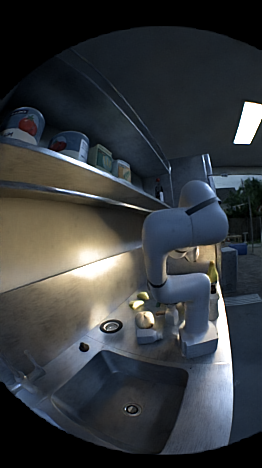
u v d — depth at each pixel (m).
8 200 0.196
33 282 0.284
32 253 0.297
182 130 0.916
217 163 1.592
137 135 0.553
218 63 0.178
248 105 0.454
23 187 0.099
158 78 0.349
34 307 0.255
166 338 0.443
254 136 0.834
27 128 0.099
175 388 0.290
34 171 0.166
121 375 0.356
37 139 0.152
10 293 0.181
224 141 1.040
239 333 1.213
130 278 0.892
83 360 0.285
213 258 1.145
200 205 0.244
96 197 0.253
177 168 1.151
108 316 0.609
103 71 0.219
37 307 0.266
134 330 0.503
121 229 0.860
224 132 0.887
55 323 0.316
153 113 0.682
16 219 0.236
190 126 0.854
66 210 0.452
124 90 0.415
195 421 0.082
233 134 0.891
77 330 0.403
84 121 0.347
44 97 0.114
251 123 0.646
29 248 0.286
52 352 0.246
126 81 0.342
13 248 0.224
